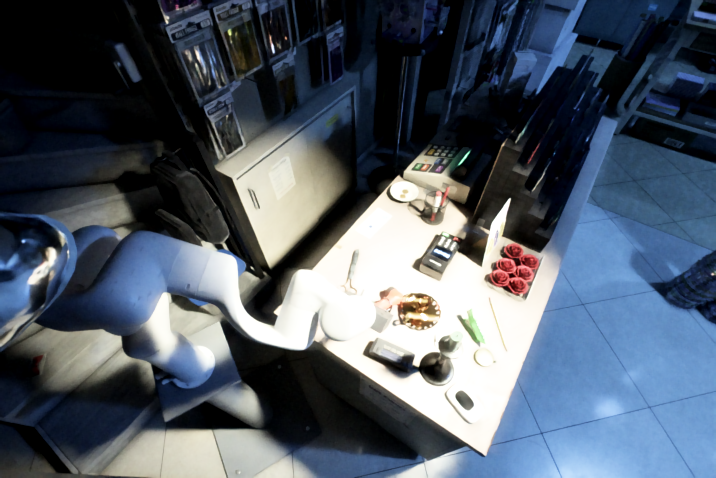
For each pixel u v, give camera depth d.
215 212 1.381
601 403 1.708
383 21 1.697
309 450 1.582
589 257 2.237
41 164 1.467
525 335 0.975
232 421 1.641
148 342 0.733
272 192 1.700
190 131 1.284
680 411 1.687
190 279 0.496
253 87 1.440
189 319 1.811
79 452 1.447
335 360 1.133
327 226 2.385
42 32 1.268
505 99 1.601
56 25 1.205
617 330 1.938
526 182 1.050
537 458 1.567
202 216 1.336
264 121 1.584
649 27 2.776
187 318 1.814
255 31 1.191
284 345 0.559
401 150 2.885
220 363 1.004
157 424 1.642
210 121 1.232
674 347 1.880
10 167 1.452
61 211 1.495
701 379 1.779
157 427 1.635
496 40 2.001
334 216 2.441
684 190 2.615
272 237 1.887
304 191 1.942
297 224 2.047
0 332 0.289
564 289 2.094
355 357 0.936
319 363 1.335
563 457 1.570
